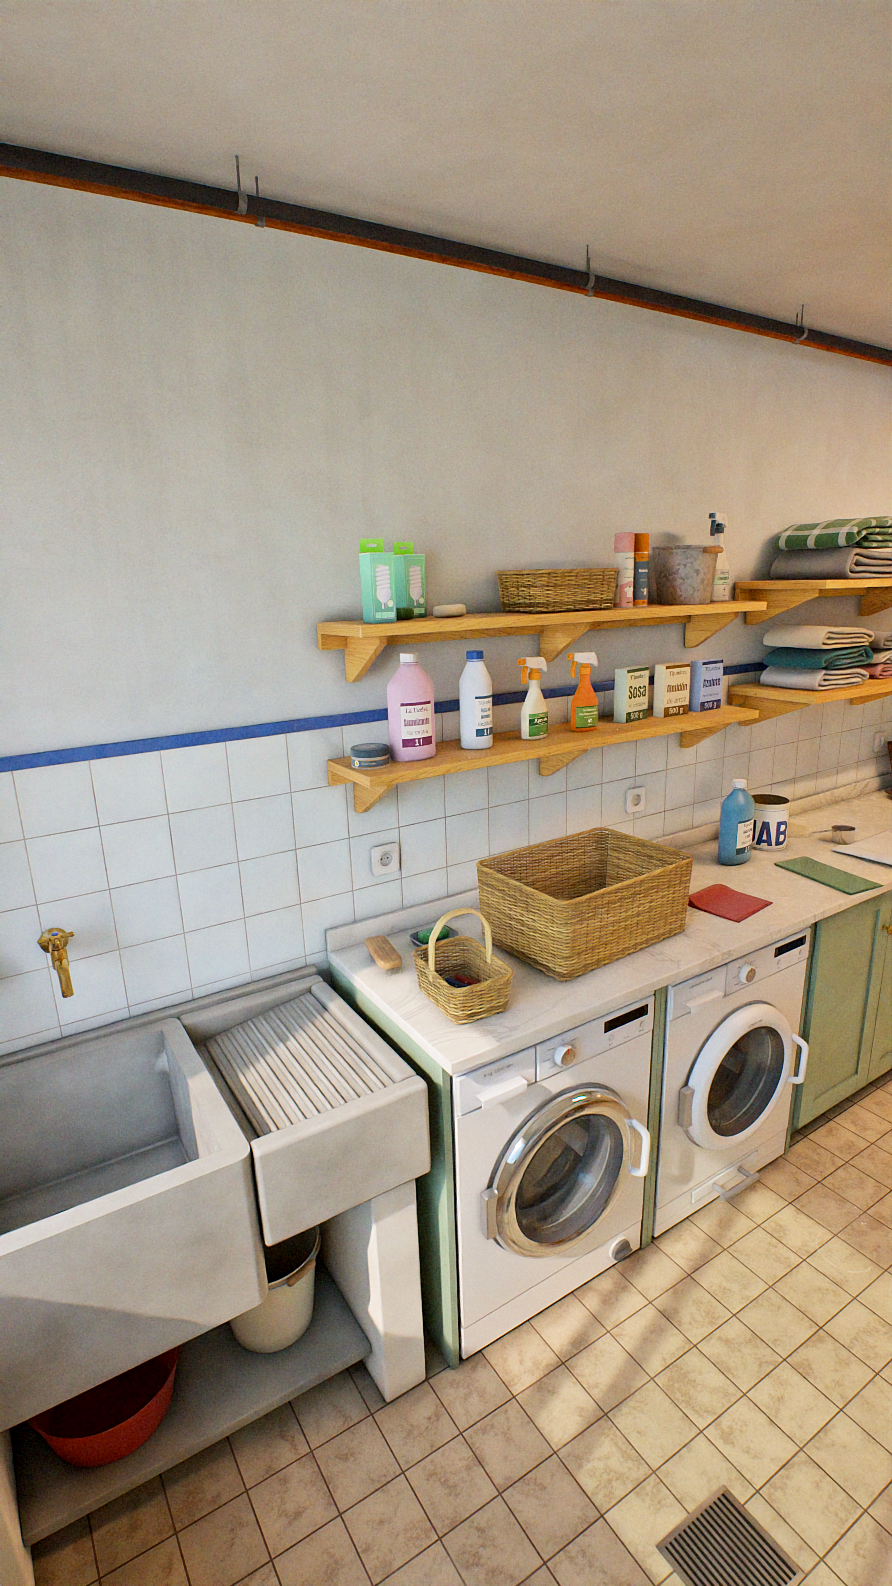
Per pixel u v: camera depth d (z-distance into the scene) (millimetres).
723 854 2578
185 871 1827
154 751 1730
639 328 2211
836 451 2807
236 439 1690
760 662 2808
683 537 2479
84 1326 1280
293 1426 1730
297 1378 1711
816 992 2354
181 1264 1355
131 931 1787
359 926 2097
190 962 1881
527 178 1576
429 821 2172
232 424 1679
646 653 2499
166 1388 1596
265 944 1979
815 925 2306
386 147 1444
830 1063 2521
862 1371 1803
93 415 1533
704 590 2272
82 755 1647
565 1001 1789
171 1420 1624
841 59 1206
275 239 1642
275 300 1670
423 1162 1616
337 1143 1484
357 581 1913
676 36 1151
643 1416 1728
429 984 1788
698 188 1631
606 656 2408
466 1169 1718
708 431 2441
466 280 1897
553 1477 1611
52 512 1532
